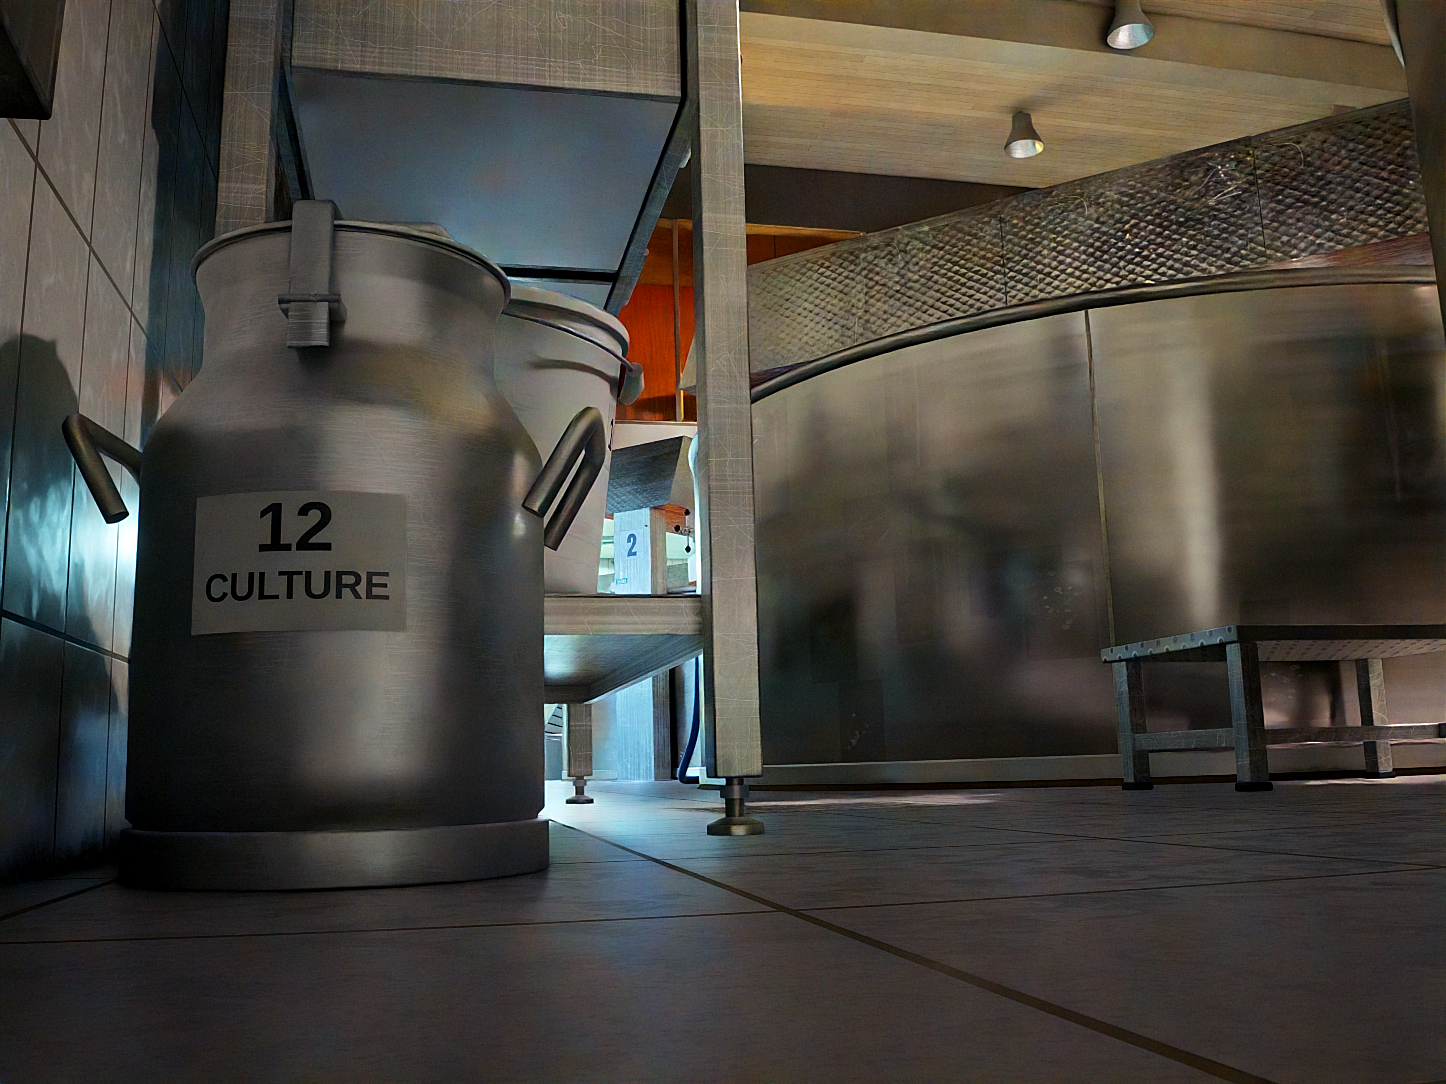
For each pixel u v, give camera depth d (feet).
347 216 4.652
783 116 36.271
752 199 38.939
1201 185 11.097
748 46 32.627
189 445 2.147
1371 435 7.368
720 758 3.371
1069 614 7.675
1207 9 31.264
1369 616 7.197
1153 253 11.255
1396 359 7.440
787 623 9.155
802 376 9.182
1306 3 31.005
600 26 3.876
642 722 19.640
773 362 13.264
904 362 8.529
